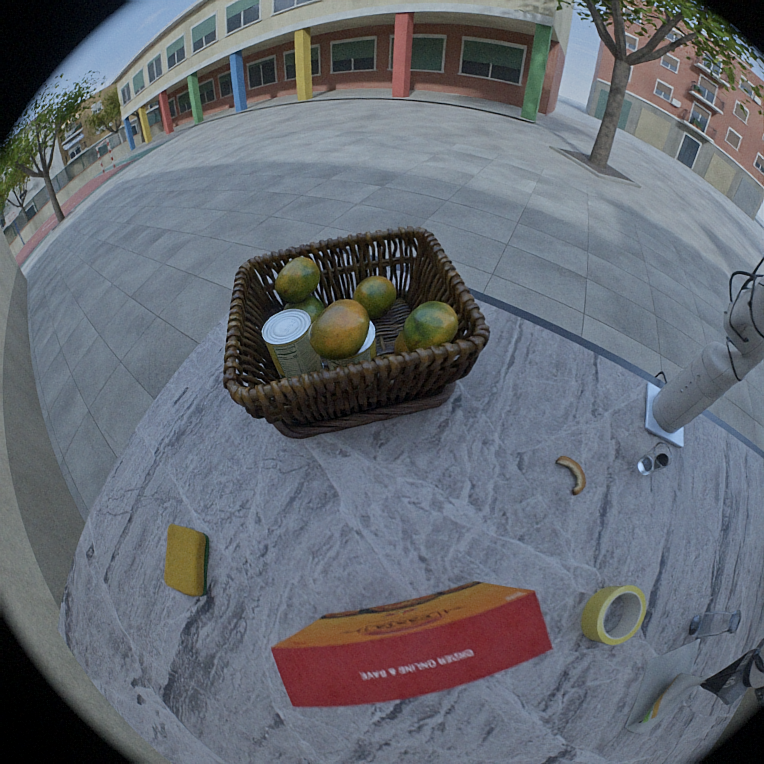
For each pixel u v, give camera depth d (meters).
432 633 0.180
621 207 2.853
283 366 0.452
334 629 0.228
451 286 0.458
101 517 0.340
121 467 0.406
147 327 1.501
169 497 0.398
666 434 0.496
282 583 0.357
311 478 0.448
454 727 0.237
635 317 1.733
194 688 0.212
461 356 0.392
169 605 0.294
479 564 0.391
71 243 2.623
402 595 0.364
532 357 0.589
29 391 0.979
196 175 3.098
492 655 0.169
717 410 1.376
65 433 1.036
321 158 2.948
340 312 0.356
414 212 2.174
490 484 0.457
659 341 1.639
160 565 0.329
